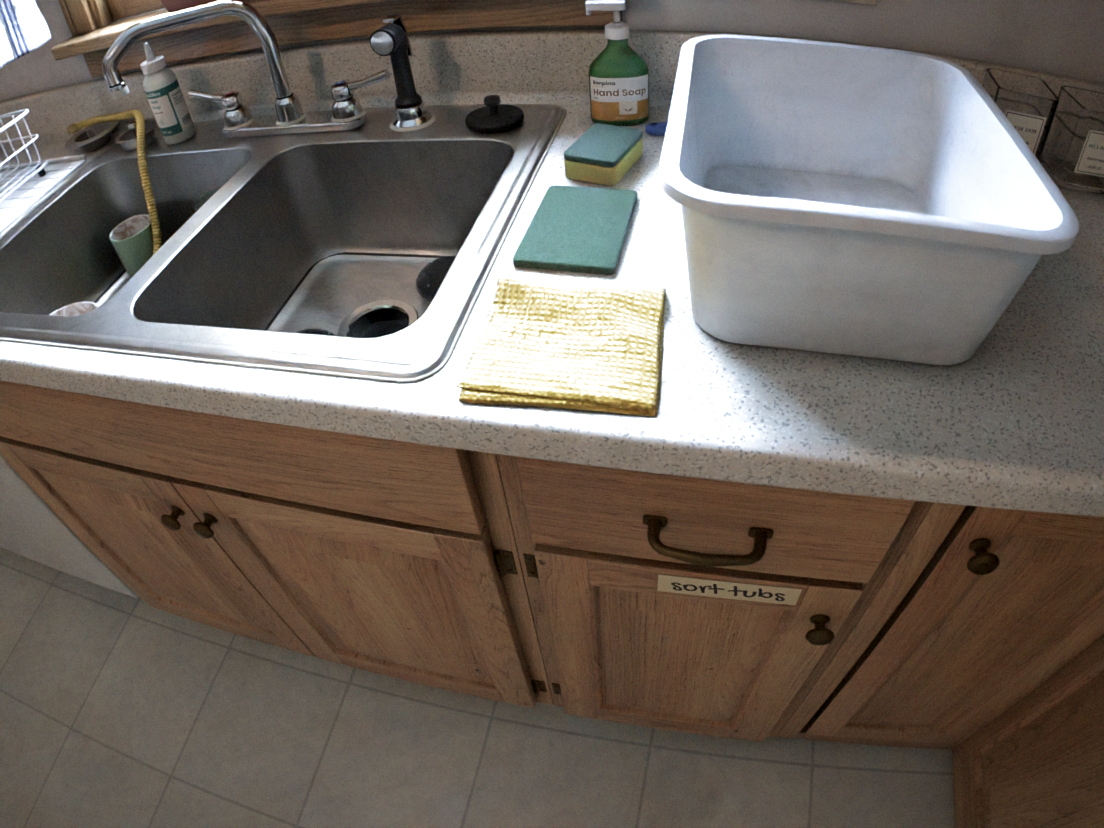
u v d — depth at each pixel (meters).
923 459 0.449
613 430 0.495
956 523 0.561
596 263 0.627
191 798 1.111
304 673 1.299
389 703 1.248
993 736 0.846
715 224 0.458
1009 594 0.608
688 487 0.557
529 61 0.899
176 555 0.989
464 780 1.135
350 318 0.923
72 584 1.470
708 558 0.563
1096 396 0.473
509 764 1.152
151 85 0.914
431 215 0.955
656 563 0.669
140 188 1.029
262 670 1.306
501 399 0.521
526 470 0.589
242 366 0.583
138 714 1.234
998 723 0.841
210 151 0.952
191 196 1.020
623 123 0.849
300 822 1.084
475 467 0.638
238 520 0.836
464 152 0.875
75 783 1.119
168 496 0.824
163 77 0.917
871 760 1.080
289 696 1.264
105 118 1.056
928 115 0.655
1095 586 0.577
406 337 0.586
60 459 0.845
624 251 0.653
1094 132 0.638
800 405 0.498
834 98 0.683
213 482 0.756
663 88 0.887
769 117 0.717
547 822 1.072
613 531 0.631
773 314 0.511
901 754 1.078
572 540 0.658
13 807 1.069
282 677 1.294
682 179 0.451
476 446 0.533
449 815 1.090
